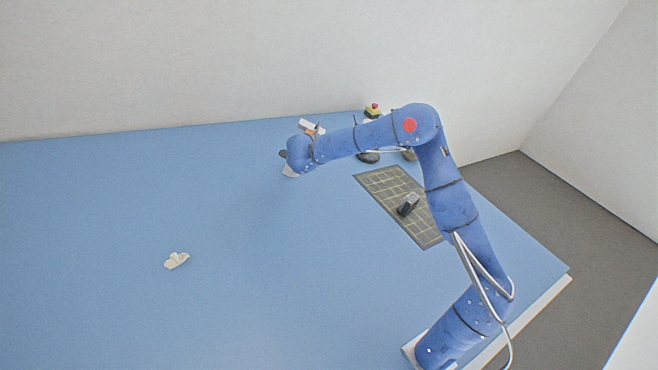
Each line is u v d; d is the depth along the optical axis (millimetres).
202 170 1241
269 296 925
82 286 813
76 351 709
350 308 963
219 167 1279
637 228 3668
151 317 801
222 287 908
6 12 926
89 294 804
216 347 789
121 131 1326
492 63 2630
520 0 2289
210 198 1145
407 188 1500
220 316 847
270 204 1199
